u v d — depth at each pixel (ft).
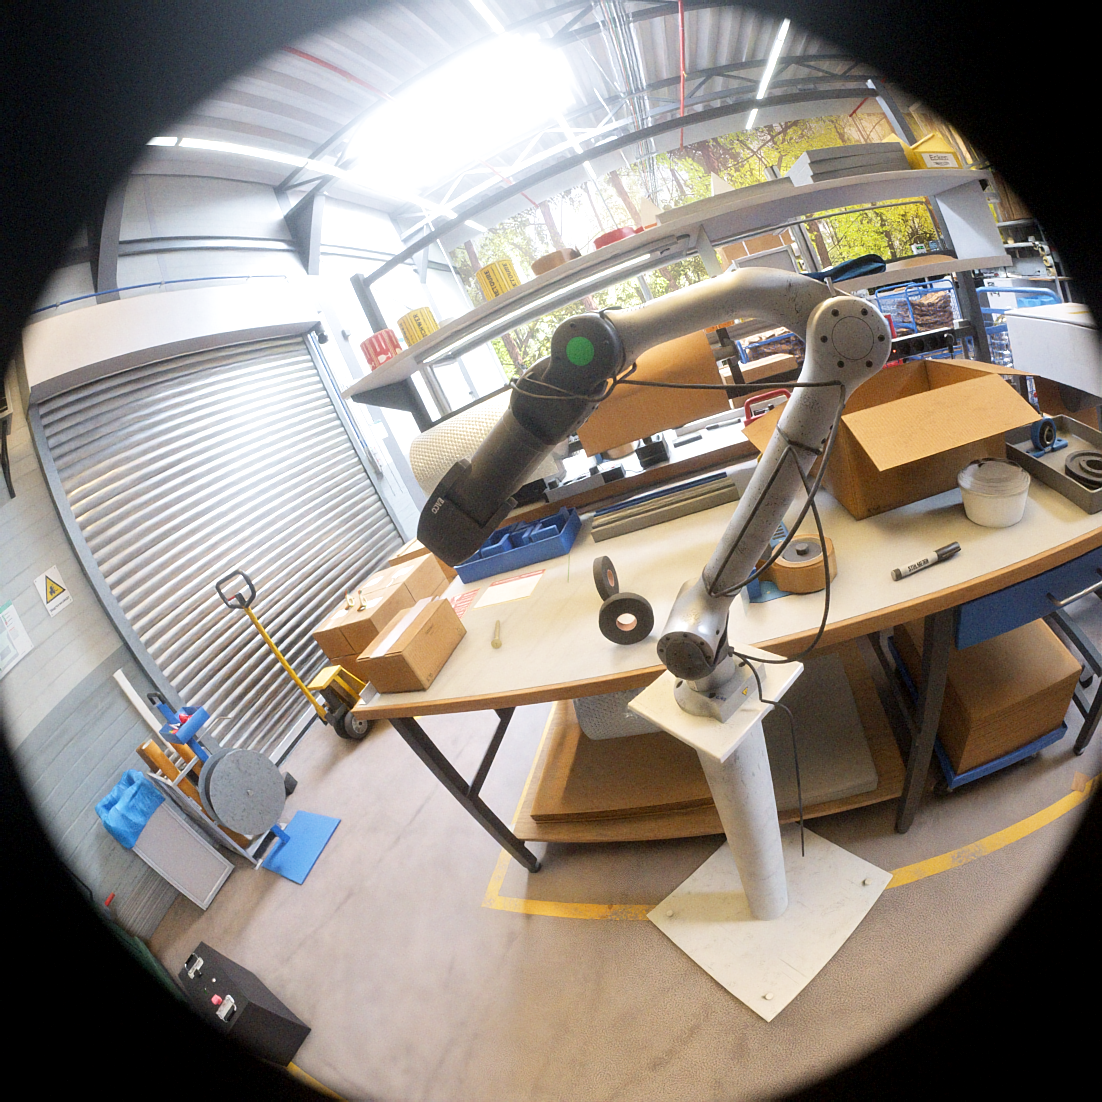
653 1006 2.378
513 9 6.284
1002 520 1.668
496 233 21.915
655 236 2.522
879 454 1.958
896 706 3.882
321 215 11.441
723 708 1.578
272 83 5.461
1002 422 1.630
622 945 3.026
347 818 5.849
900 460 1.874
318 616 10.213
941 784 2.664
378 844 5.173
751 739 1.753
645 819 3.687
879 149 1.765
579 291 4.608
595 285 4.536
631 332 1.164
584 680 2.349
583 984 2.767
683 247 3.161
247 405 9.312
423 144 14.209
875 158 1.819
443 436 3.863
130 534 6.075
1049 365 2.285
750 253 11.433
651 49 9.816
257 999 2.380
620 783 4.003
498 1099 1.763
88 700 4.705
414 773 6.376
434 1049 2.329
